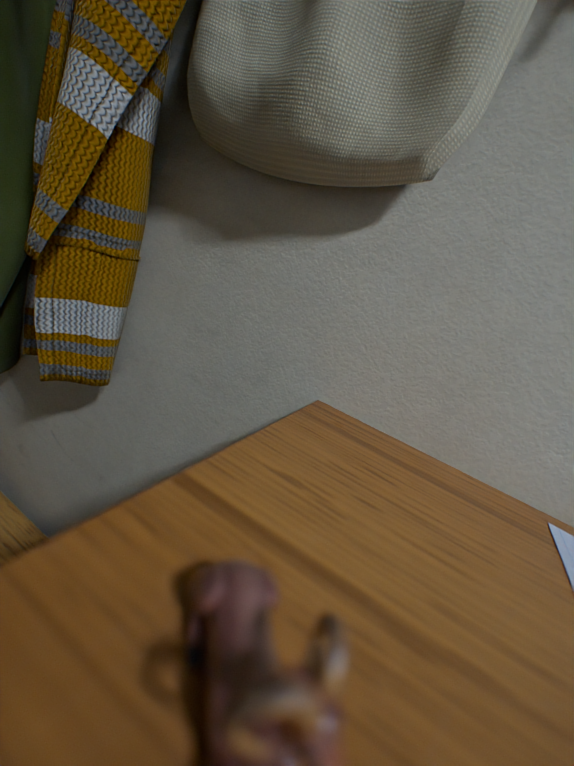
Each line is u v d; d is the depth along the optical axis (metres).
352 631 0.095
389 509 0.169
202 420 0.378
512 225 0.242
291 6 0.232
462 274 0.258
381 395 0.293
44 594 0.076
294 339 0.322
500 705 0.090
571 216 0.227
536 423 0.247
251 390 0.347
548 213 0.232
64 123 0.248
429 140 0.221
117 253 0.348
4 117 0.366
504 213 0.243
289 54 0.230
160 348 0.394
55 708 0.059
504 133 0.238
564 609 0.142
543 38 0.224
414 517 0.170
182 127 0.352
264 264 0.327
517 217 0.240
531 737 0.085
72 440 0.481
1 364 0.480
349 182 0.263
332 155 0.245
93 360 0.374
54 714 0.058
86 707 0.061
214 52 0.253
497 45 0.198
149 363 0.404
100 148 0.256
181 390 0.387
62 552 0.086
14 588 0.074
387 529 0.151
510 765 0.077
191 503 0.121
